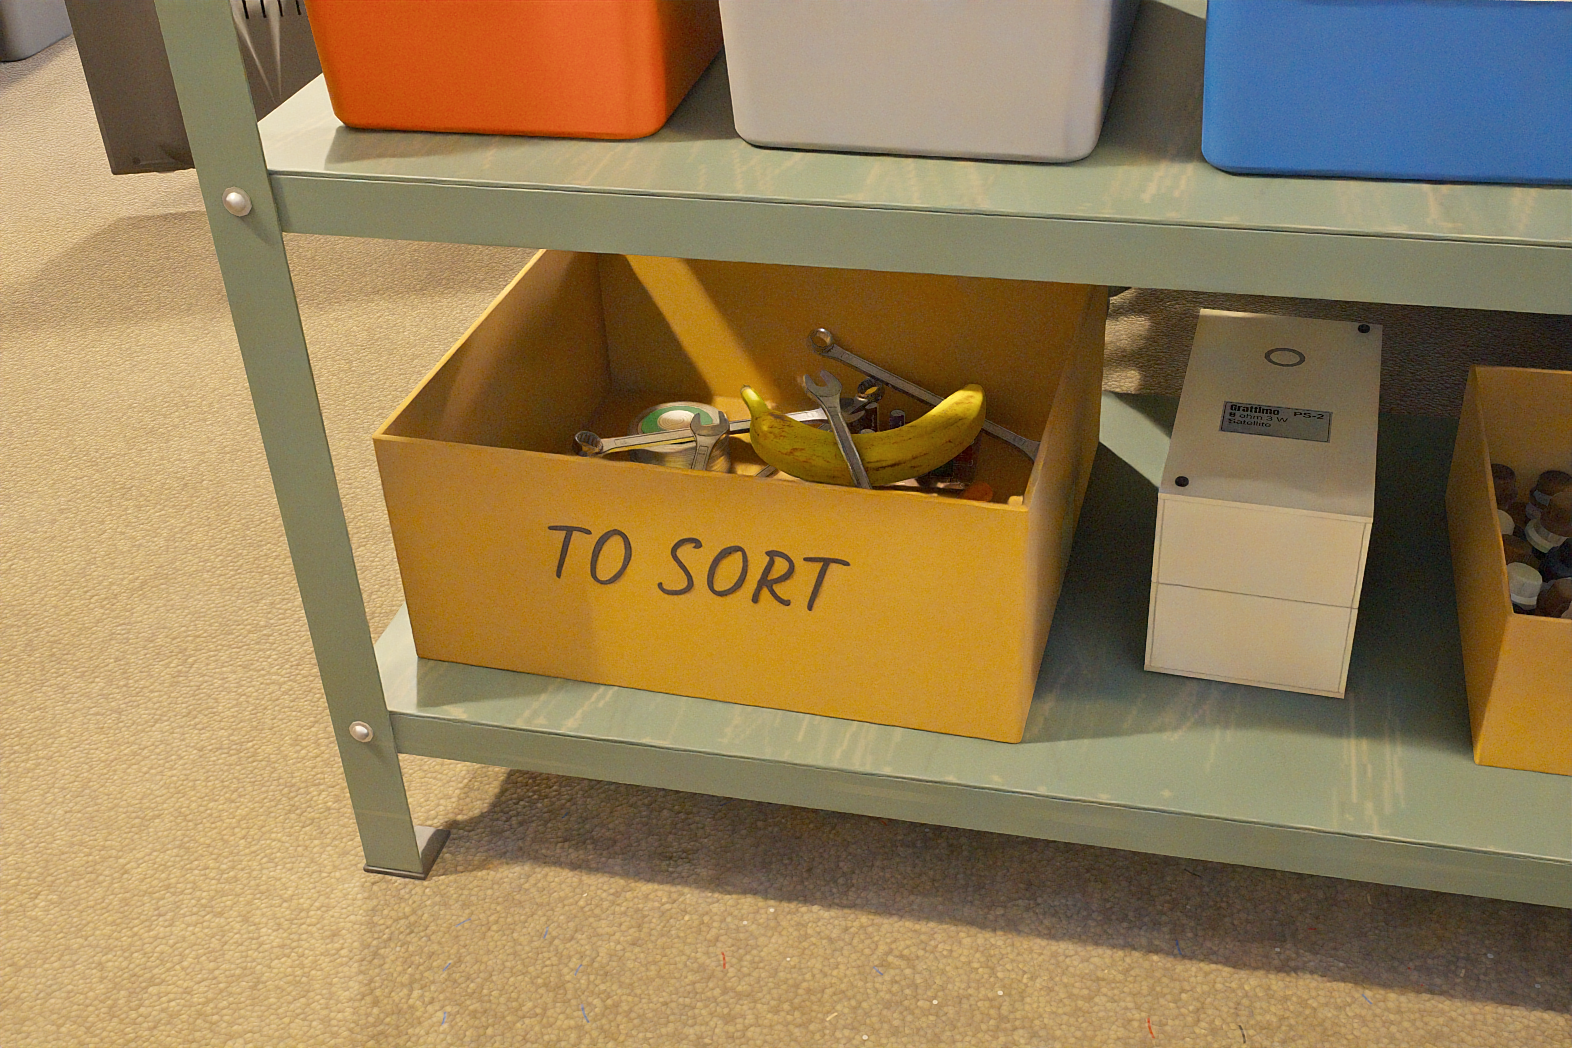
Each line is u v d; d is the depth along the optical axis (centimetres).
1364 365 95.7
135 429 142.6
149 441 140.9
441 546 91.2
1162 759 86.7
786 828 101.1
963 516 81.4
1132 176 71.2
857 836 100.3
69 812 104.9
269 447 84.3
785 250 72.3
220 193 77.0
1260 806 83.7
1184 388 94.4
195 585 123.9
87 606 122.4
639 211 72.9
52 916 97.9
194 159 76.3
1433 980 89.8
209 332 156.4
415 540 91.4
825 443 103.2
